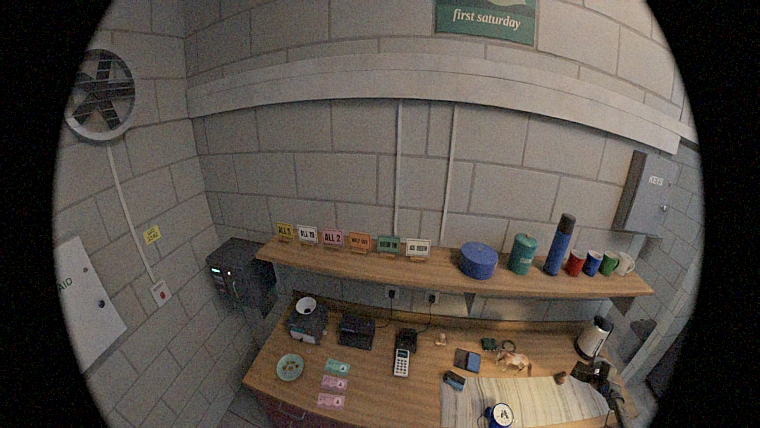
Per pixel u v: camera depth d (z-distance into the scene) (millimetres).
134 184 754
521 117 771
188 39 871
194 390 1079
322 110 923
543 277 825
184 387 1002
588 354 879
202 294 1240
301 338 1095
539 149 799
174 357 968
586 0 512
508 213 933
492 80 722
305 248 1025
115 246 663
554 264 805
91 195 535
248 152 1075
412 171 954
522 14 615
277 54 855
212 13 803
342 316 1181
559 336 1068
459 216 988
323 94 866
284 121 973
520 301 1100
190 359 1090
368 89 828
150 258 864
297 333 1099
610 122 645
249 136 1037
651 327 1273
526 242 805
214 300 1349
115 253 662
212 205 1278
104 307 521
